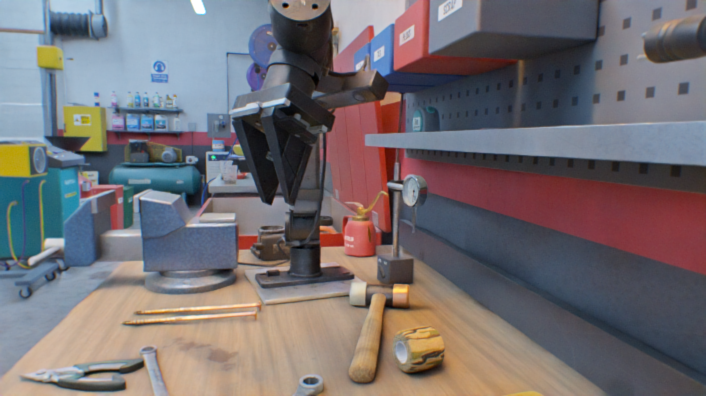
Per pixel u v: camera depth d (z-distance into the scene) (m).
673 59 0.381
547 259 0.698
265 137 0.541
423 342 0.573
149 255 0.875
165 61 8.101
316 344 0.660
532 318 0.685
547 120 0.639
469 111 0.867
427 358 0.571
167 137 8.253
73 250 0.841
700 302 0.460
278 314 0.771
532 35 0.526
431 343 0.577
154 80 8.098
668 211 0.494
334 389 0.542
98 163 8.066
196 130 8.341
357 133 1.576
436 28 0.618
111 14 7.846
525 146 0.492
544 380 0.570
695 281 0.465
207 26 8.182
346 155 1.811
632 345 0.507
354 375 0.555
